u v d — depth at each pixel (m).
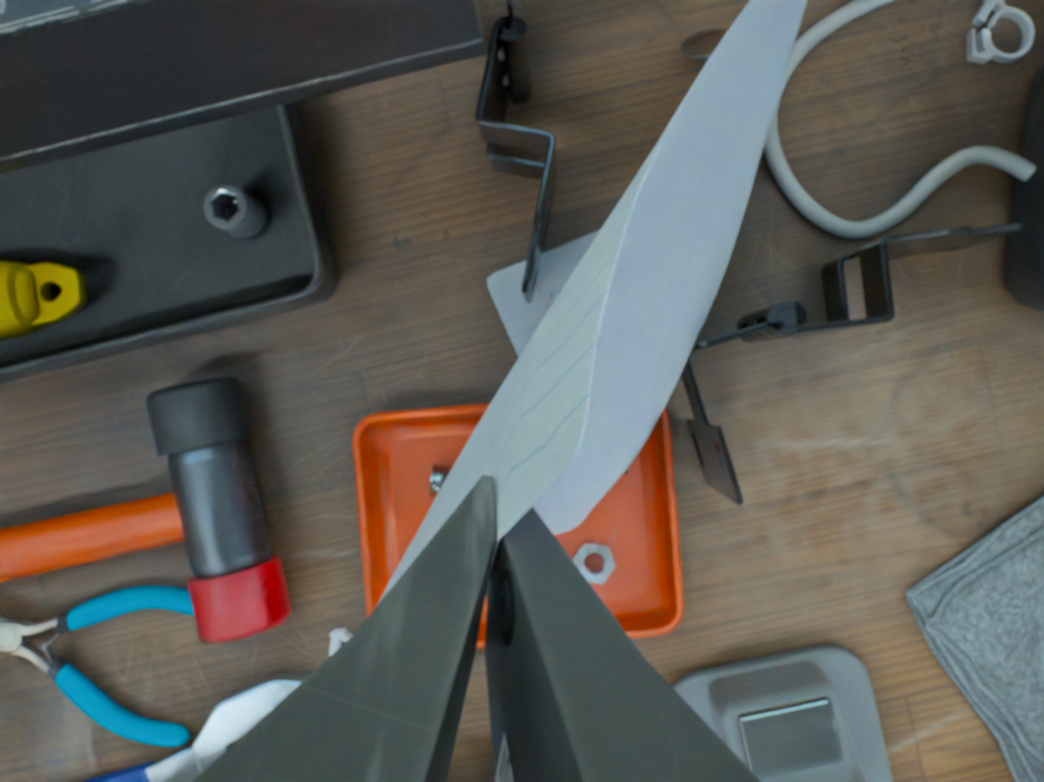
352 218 0.379
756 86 0.260
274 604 0.355
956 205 0.369
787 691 0.339
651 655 0.377
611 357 0.282
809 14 0.370
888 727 0.373
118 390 0.385
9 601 0.388
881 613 0.373
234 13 0.205
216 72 0.235
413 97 0.377
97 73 0.220
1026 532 0.363
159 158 0.378
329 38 0.230
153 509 0.358
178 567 0.385
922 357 0.370
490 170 0.376
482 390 0.378
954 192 0.369
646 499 0.371
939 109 0.368
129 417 0.385
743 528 0.375
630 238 0.229
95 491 0.386
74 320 0.381
